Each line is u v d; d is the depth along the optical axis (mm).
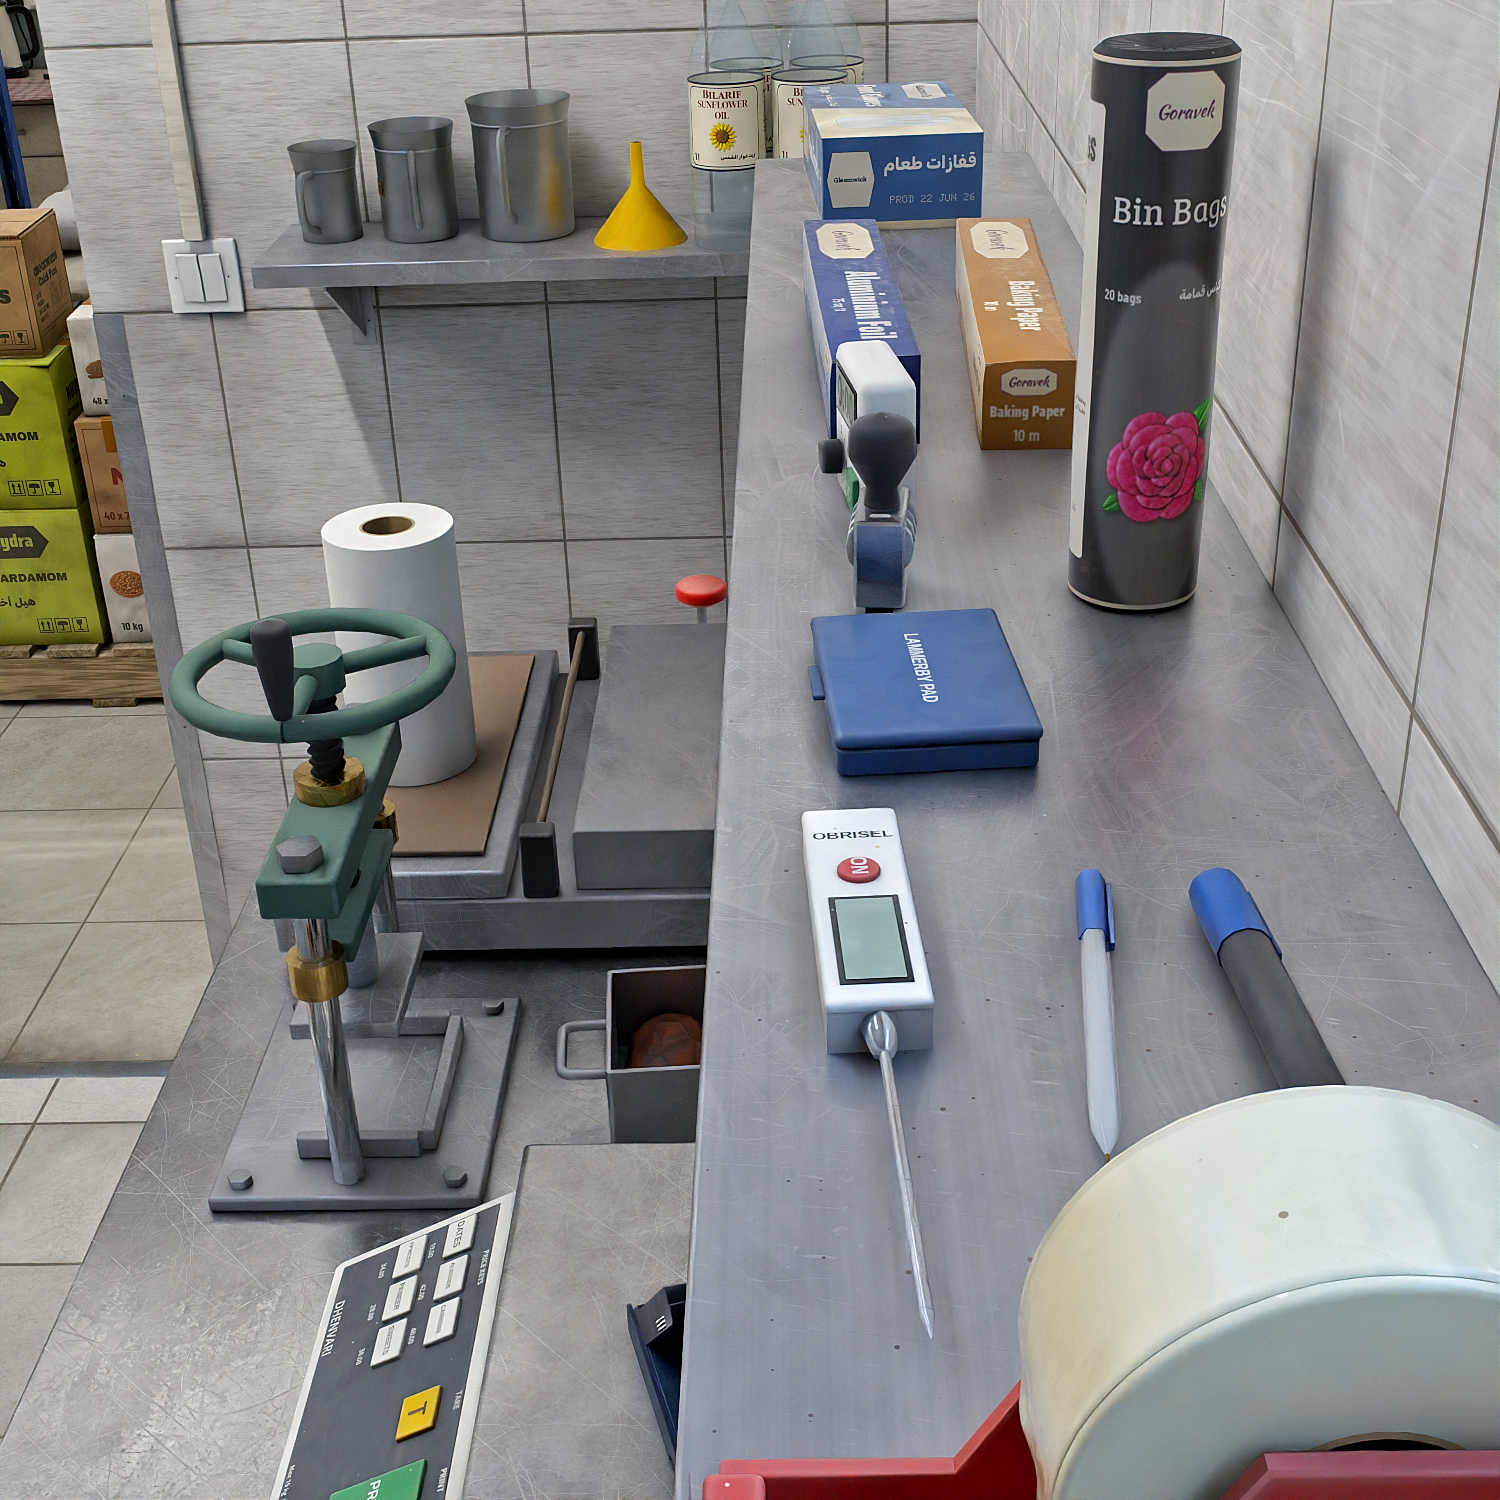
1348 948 618
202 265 2302
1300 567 820
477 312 2339
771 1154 539
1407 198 669
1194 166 762
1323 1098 322
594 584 2499
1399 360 681
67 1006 3182
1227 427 954
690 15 2181
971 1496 378
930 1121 549
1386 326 695
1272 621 839
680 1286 941
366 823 1338
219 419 2407
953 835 688
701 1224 515
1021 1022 589
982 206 1550
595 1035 1541
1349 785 711
